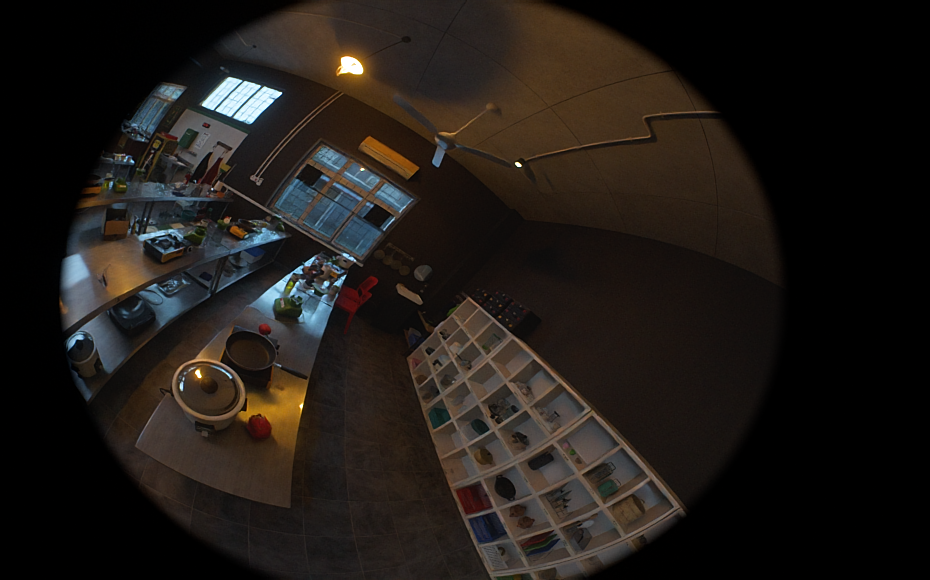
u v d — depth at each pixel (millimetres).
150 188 730
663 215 1075
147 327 640
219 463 284
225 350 667
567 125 1077
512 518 802
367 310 3808
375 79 1500
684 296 982
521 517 821
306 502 648
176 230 917
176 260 786
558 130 1214
